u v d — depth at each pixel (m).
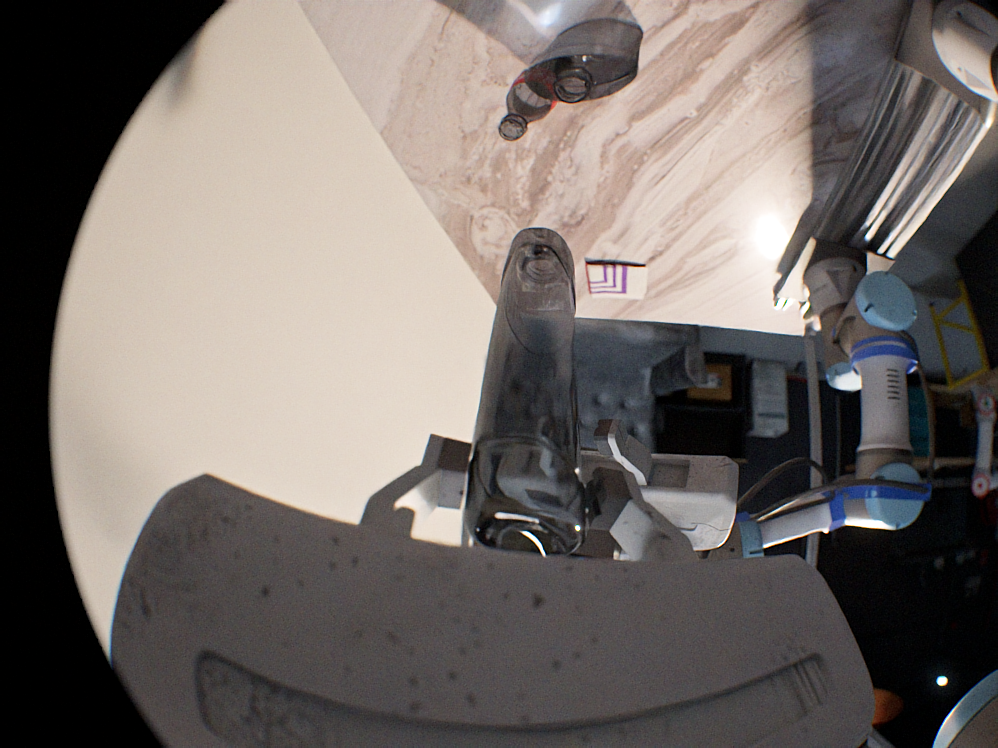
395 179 0.390
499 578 0.062
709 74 0.250
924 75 0.117
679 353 1.866
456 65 0.240
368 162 0.324
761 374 2.735
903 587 2.307
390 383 0.478
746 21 0.170
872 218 0.362
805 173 0.356
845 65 0.178
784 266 0.567
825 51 0.172
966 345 1.737
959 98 0.111
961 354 1.879
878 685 2.026
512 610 0.057
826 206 0.394
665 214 0.497
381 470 0.464
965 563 2.177
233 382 0.204
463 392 0.720
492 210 0.510
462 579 0.058
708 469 0.220
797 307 0.688
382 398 0.462
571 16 0.191
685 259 0.603
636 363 2.076
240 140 0.119
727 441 2.941
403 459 0.522
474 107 0.308
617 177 0.432
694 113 0.309
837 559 2.534
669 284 0.690
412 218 0.459
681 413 2.872
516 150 0.387
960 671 1.724
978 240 0.844
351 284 0.364
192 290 0.133
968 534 2.262
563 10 0.183
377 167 0.344
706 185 0.424
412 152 0.368
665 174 0.416
